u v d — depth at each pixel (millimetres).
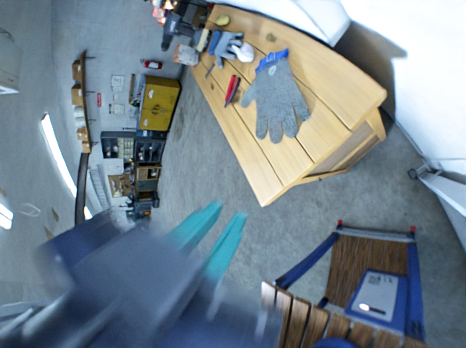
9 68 536
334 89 265
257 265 1712
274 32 365
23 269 994
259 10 374
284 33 339
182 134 3522
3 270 665
